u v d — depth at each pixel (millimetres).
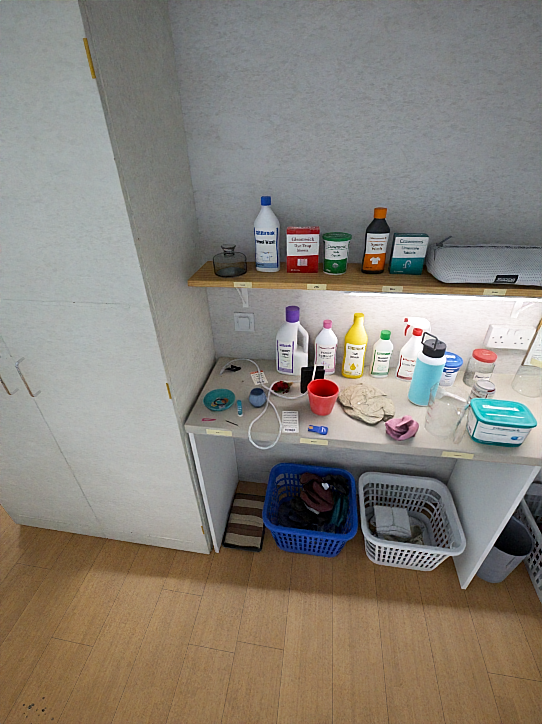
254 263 1252
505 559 1375
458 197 1057
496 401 1070
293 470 1769
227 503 1772
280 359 1366
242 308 1389
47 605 1480
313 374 1219
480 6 829
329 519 1646
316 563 1597
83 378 1122
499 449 1031
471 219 1084
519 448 1031
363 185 1082
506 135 956
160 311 990
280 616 1421
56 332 1033
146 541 1667
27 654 1334
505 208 1053
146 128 854
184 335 1176
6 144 758
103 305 947
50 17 622
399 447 1063
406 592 1481
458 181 1035
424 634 1351
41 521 1736
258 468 1922
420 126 977
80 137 726
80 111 699
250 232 1219
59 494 1557
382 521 1500
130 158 794
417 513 1755
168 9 925
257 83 984
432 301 1248
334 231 1171
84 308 968
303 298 1323
